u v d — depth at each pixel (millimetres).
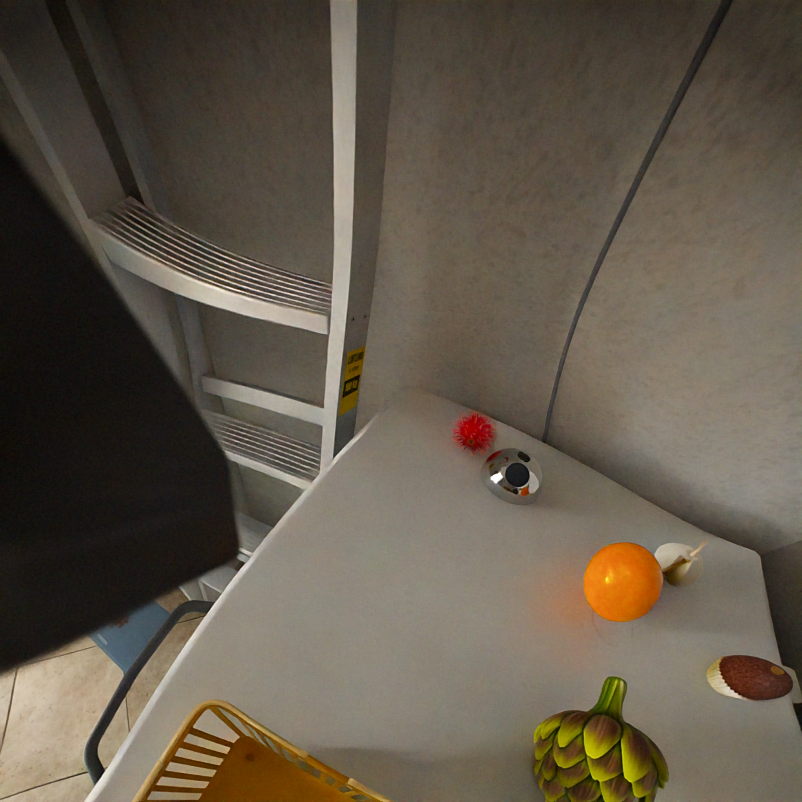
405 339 474
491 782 255
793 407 347
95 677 1044
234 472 984
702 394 359
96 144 361
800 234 287
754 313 313
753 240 292
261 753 247
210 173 416
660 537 393
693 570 327
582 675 300
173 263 349
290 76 339
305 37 324
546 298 353
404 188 340
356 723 268
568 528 376
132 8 378
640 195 292
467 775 257
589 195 299
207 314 570
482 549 348
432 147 318
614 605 281
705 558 387
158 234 365
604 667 305
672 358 347
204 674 272
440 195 332
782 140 270
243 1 334
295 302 330
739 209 286
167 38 374
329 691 277
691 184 284
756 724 292
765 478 397
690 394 363
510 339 406
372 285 328
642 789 177
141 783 229
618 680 230
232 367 663
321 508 352
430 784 252
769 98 264
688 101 270
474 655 300
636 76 271
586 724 204
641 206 294
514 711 281
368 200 267
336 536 339
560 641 313
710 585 367
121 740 971
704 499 442
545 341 388
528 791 253
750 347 326
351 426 481
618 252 312
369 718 271
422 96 307
